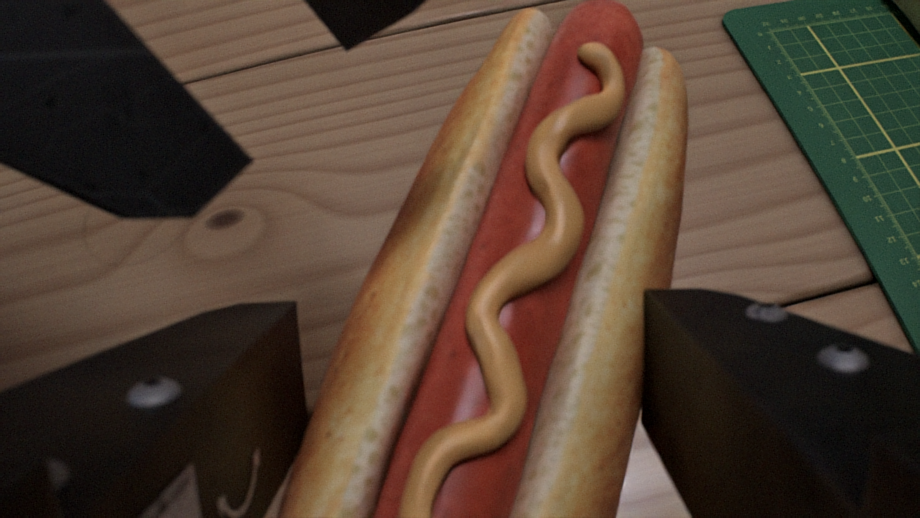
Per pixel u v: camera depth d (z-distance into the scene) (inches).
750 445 2.69
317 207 10.82
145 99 2.86
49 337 9.98
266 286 10.12
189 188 2.99
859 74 11.25
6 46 2.54
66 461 2.30
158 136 2.91
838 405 2.56
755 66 11.51
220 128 3.05
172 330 3.98
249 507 3.45
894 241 9.45
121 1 14.53
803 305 9.21
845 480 2.00
